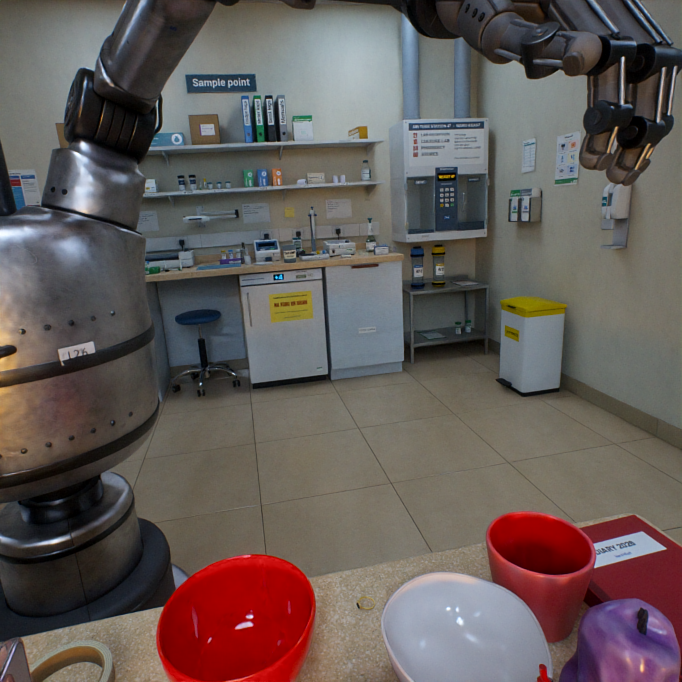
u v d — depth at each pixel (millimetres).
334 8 3444
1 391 571
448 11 240
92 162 674
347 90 3596
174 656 442
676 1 2117
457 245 4071
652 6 2228
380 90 3644
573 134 2788
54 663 495
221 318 3787
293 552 1771
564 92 2831
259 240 3512
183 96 3385
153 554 866
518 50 188
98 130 683
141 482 2313
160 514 2050
